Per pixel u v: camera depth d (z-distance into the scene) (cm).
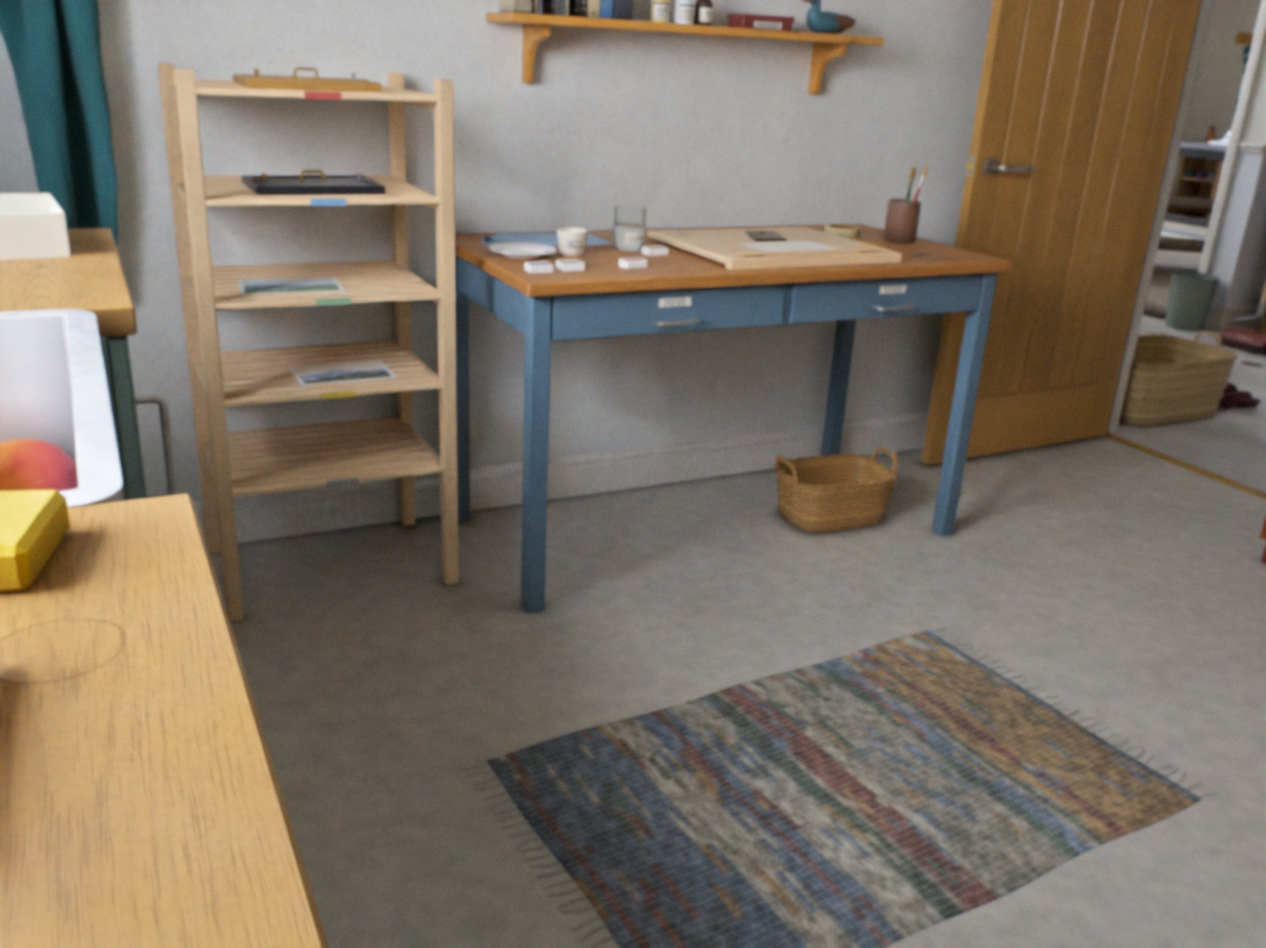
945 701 221.5
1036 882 173.9
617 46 274.8
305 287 231.1
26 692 52.5
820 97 306.1
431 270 273.4
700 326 242.0
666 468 324.9
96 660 55.4
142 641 57.3
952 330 336.1
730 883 169.5
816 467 313.3
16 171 226.7
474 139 266.8
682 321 235.7
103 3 223.3
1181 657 244.2
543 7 256.2
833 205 320.7
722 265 247.5
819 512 294.8
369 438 263.3
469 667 225.3
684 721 210.1
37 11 208.9
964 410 287.5
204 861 42.4
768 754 201.4
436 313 277.9
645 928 160.0
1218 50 1024.8
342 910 160.9
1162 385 396.8
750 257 246.4
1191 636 253.7
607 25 254.4
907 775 197.5
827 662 234.1
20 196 161.6
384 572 263.4
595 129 279.8
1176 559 294.1
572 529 292.5
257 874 41.9
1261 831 188.6
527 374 229.2
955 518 300.5
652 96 283.6
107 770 47.3
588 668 227.3
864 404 353.0
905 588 269.5
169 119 231.3
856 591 266.6
